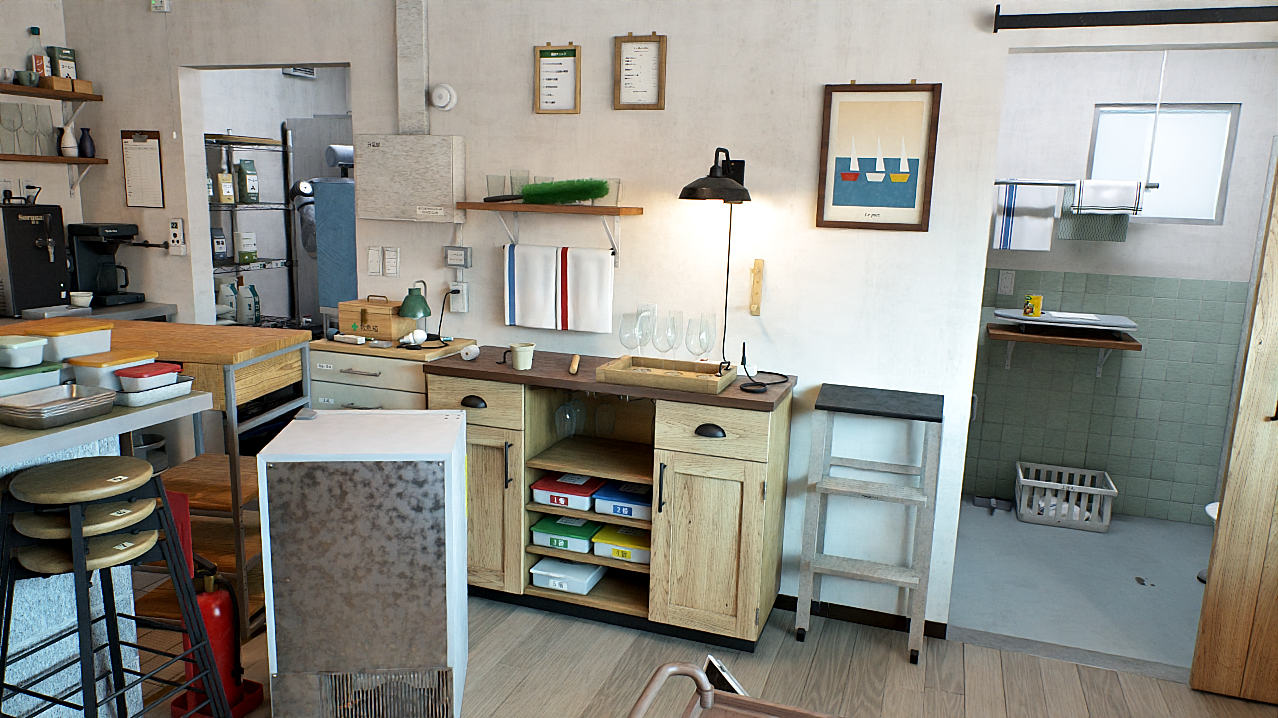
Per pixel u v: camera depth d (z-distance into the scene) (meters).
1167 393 4.234
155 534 2.064
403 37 3.354
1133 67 4.048
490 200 3.179
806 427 3.126
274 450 2.211
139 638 2.932
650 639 3.029
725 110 3.026
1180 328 4.168
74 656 2.262
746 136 3.018
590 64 3.160
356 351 3.276
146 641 2.915
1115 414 4.327
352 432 2.391
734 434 2.768
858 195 2.920
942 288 2.890
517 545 3.115
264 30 3.601
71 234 3.864
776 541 3.072
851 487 2.948
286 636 2.277
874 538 3.114
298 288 5.538
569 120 3.224
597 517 3.015
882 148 2.869
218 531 3.198
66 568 1.892
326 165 5.306
